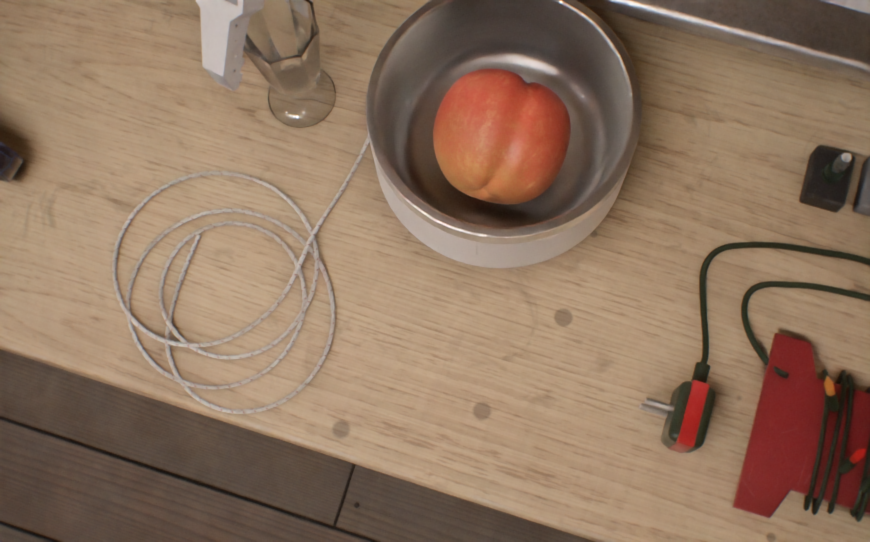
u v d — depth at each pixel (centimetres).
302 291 71.3
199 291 71.9
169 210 73.4
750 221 71.9
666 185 72.7
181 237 72.9
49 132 75.2
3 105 75.8
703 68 74.8
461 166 65.6
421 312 71.0
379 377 70.0
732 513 67.1
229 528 156.3
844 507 67.0
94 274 72.4
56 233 73.3
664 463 68.0
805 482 65.9
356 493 157.0
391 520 155.9
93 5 77.6
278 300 71.3
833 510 67.0
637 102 66.1
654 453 68.2
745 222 71.9
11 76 76.4
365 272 71.9
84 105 75.6
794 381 67.5
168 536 156.3
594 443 68.5
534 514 67.5
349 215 72.9
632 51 75.3
